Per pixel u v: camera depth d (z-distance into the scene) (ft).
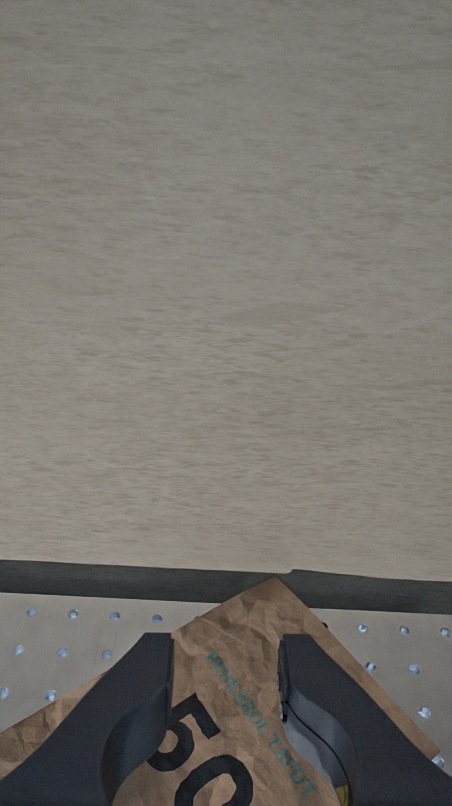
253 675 2.152
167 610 2.364
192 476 2.303
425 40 1.441
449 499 2.356
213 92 1.515
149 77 1.497
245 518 2.437
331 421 2.134
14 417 2.145
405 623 2.379
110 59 1.475
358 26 1.426
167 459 2.253
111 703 0.491
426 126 1.555
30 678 2.097
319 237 1.735
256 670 2.169
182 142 1.587
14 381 2.052
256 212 1.694
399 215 1.694
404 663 2.232
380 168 1.619
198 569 2.634
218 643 2.251
